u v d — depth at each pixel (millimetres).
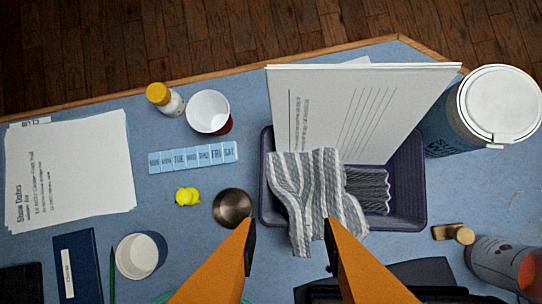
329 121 430
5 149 638
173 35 1672
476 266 509
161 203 606
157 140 626
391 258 557
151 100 538
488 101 382
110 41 1697
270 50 1614
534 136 569
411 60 609
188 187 571
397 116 411
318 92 366
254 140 610
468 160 572
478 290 538
